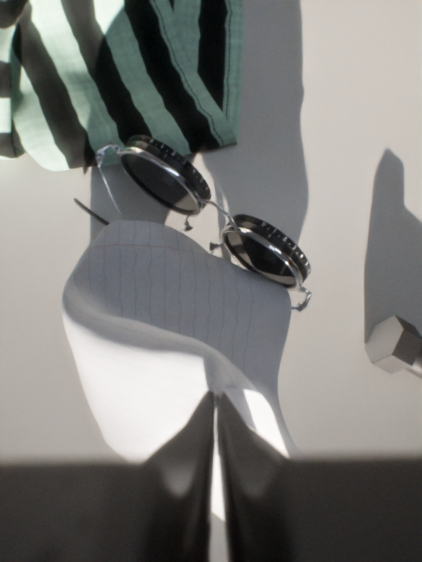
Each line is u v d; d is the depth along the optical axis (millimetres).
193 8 257
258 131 265
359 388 266
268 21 269
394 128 277
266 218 263
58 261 245
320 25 274
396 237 274
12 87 235
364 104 275
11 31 209
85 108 234
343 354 266
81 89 236
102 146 236
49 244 245
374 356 253
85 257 210
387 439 267
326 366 264
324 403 263
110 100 241
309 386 262
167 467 80
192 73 258
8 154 231
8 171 244
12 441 237
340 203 270
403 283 273
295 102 269
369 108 276
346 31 276
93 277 210
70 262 246
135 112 244
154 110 248
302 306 229
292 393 260
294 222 265
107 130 236
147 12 246
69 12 231
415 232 276
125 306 215
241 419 110
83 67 239
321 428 262
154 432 188
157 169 212
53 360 242
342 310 267
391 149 277
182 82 256
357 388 266
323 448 261
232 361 232
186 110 251
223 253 258
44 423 240
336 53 274
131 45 247
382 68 278
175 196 231
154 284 214
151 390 169
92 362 185
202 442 94
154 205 254
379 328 263
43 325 242
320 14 274
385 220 274
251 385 144
